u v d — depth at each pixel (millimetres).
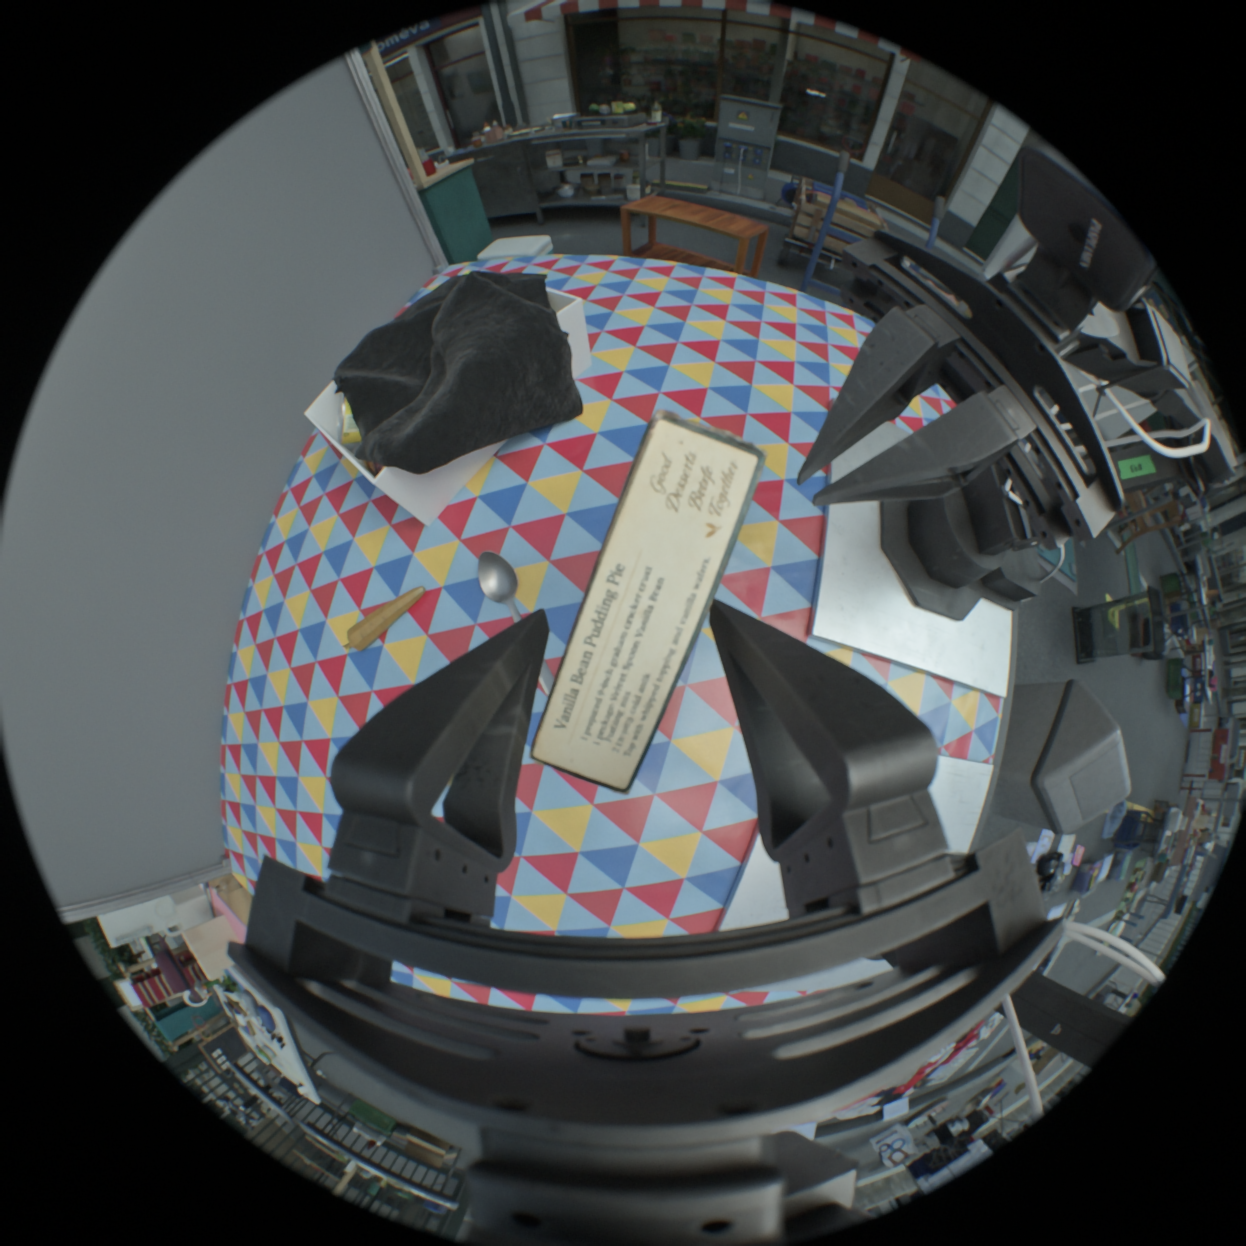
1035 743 613
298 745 380
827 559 383
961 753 352
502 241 1280
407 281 476
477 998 319
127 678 183
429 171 690
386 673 392
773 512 407
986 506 272
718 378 440
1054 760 511
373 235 320
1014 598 351
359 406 329
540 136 906
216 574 349
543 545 408
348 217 243
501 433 359
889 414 111
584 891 348
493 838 81
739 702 98
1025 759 620
